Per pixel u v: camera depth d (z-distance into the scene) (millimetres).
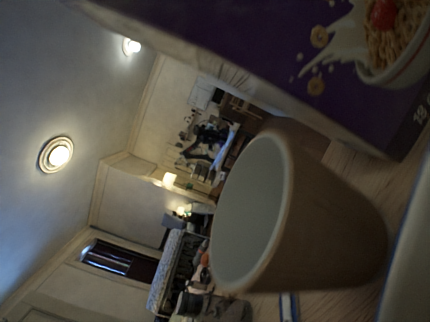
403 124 92
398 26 73
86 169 3192
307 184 61
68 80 1962
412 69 81
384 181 110
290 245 54
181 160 5062
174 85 4669
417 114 90
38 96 1633
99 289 2865
